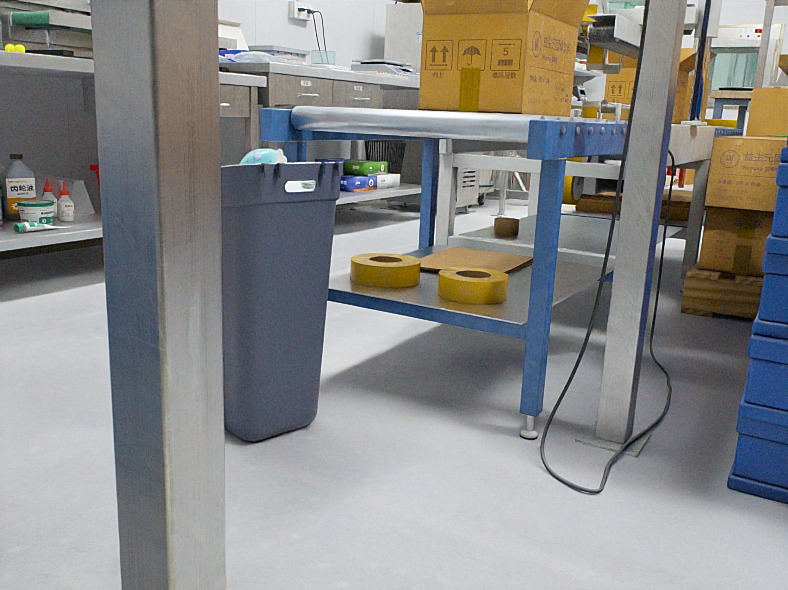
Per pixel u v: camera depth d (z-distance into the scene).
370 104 3.738
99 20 0.300
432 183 2.172
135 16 0.289
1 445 1.331
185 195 0.314
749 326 2.351
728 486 1.281
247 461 1.310
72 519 1.105
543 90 1.697
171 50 0.295
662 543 1.107
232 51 3.423
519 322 1.411
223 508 0.368
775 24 7.546
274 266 1.283
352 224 4.156
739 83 11.138
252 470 1.278
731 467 1.317
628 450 1.405
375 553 1.051
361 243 3.560
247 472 1.270
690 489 1.276
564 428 1.508
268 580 0.981
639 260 1.349
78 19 2.379
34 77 2.902
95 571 0.985
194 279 0.326
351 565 1.021
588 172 2.084
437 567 1.025
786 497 1.235
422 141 4.644
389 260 1.754
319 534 1.093
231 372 1.345
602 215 3.114
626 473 1.325
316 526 1.114
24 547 1.031
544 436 1.350
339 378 1.738
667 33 1.255
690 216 2.733
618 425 1.427
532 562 1.046
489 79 1.632
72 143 3.090
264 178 1.220
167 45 0.293
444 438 1.437
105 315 2.173
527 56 1.585
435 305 1.512
